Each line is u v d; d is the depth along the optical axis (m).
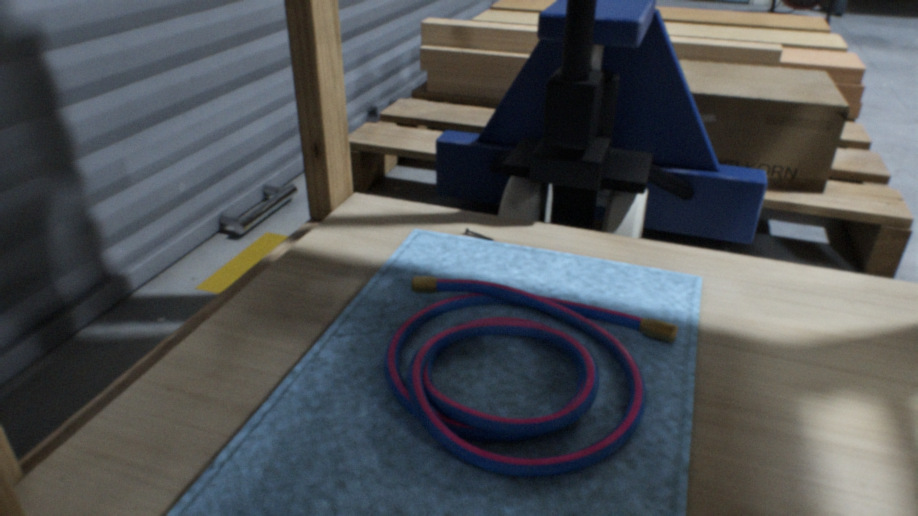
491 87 1.527
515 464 0.486
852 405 0.567
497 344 0.630
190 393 0.574
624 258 0.781
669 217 1.073
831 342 0.644
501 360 0.610
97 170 0.942
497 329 0.625
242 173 1.269
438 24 1.526
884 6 3.335
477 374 0.592
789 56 1.473
